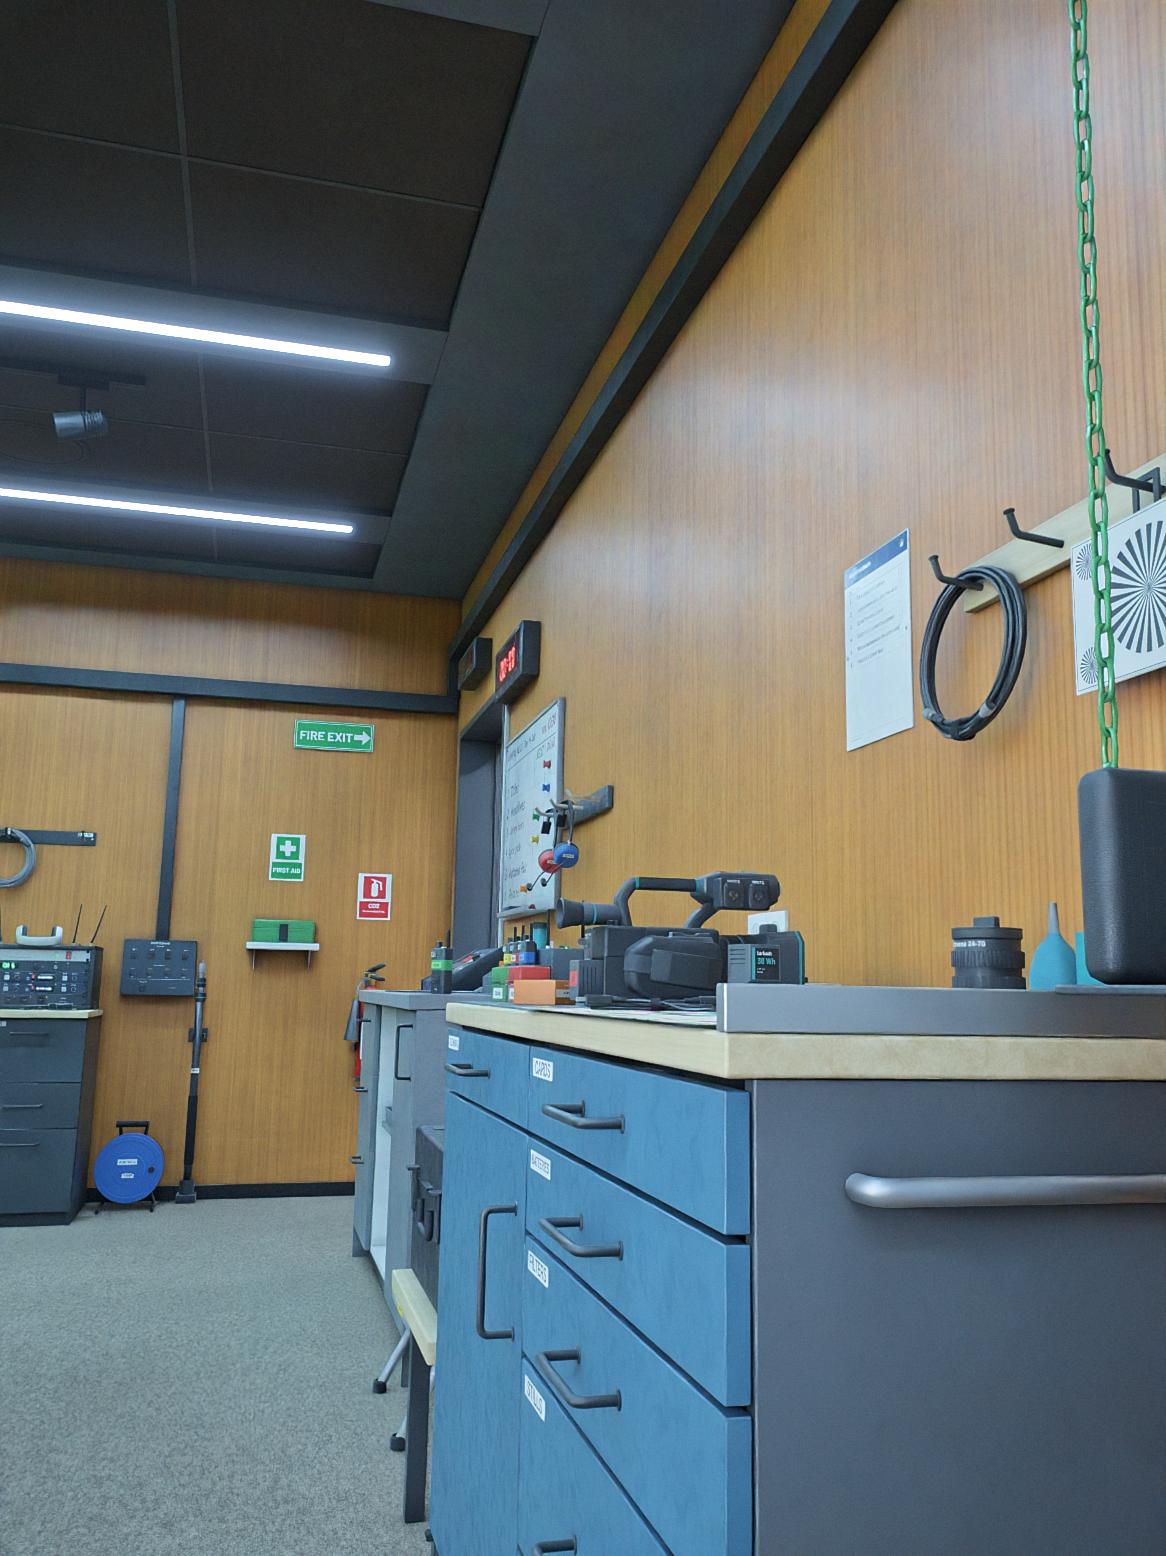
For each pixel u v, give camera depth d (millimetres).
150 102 2814
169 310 3620
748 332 2598
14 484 4917
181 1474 2471
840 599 2102
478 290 3480
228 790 5850
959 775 1712
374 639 6130
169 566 5846
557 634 4153
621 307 3552
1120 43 1478
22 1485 2413
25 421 4424
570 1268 1200
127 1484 2421
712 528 2739
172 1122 5575
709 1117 847
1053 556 1510
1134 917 759
